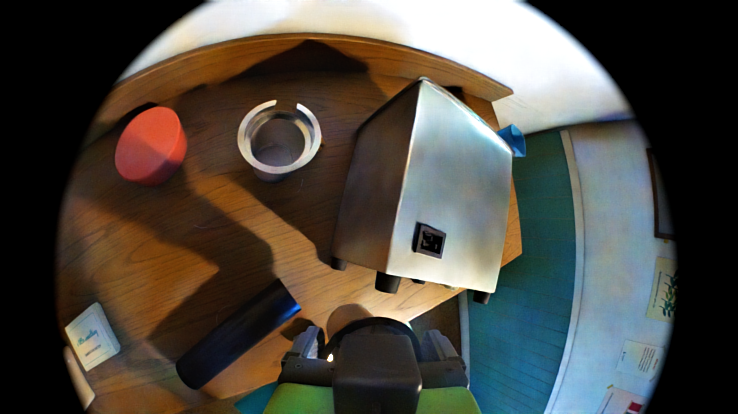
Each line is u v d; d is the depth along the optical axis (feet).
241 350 0.757
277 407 0.254
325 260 1.019
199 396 0.799
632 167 1.261
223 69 0.567
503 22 0.456
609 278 2.129
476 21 0.504
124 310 0.604
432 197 0.618
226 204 0.795
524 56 0.712
